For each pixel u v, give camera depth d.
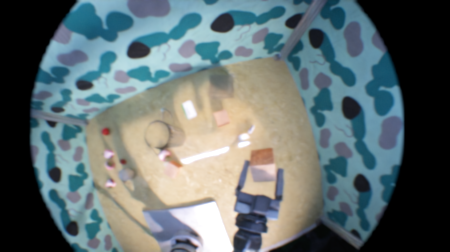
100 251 0.268
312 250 0.889
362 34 0.122
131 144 0.479
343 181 0.303
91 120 0.501
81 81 0.256
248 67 0.510
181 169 0.463
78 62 0.191
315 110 0.420
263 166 0.204
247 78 0.503
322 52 0.284
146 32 0.235
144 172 0.463
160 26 0.235
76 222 0.245
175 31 0.269
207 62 0.463
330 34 0.219
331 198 0.366
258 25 0.308
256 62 0.513
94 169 0.466
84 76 0.248
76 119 0.419
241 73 0.506
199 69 0.497
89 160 0.473
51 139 0.258
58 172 0.260
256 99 0.491
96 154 0.477
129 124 0.491
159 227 0.413
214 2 0.208
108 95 0.411
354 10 0.103
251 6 0.232
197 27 0.278
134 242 0.413
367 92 0.174
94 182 0.457
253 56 0.491
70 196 0.280
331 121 0.344
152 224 0.415
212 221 0.416
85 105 0.379
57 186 0.230
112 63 0.275
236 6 0.229
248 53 0.462
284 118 0.479
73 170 0.350
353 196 0.244
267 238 0.412
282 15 0.265
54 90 0.195
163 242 0.402
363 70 0.166
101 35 0.172
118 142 0.482
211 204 0.426
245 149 0.468
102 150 0.479
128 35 0.217
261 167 0.206
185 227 0.414
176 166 0.423
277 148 0.465
